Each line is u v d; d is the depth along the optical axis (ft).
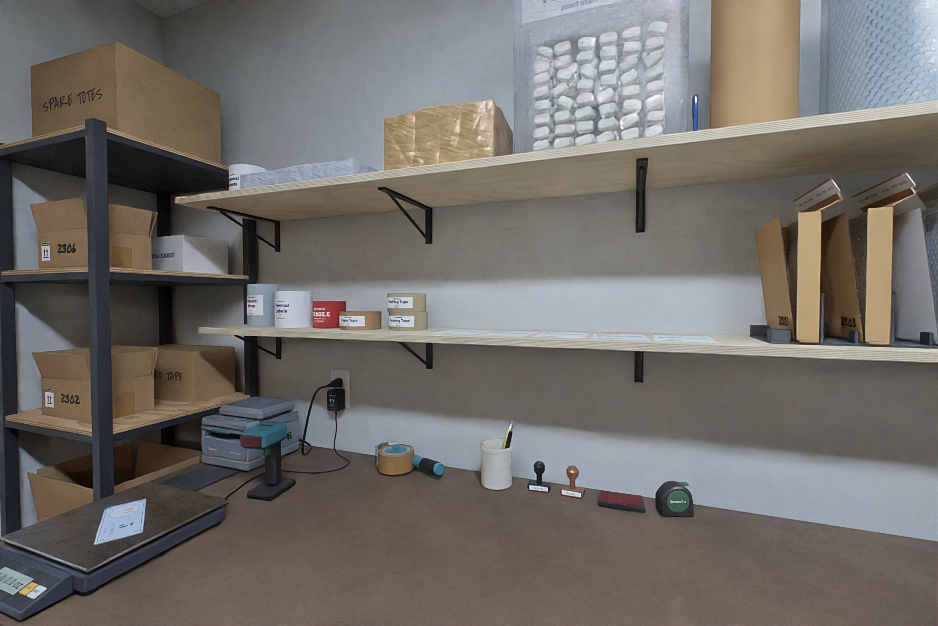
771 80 2.385
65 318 4.348
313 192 3.394
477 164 2.760
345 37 4.274
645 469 3.355
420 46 3.977
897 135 2.224
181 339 5.230
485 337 2.975
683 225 3.221
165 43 5.216
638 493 3.377
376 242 4.196
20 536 2.475
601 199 3.429
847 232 2.344
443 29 3.890
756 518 2.974
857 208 2.845
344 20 4.274
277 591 2.234
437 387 3.992
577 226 3.501
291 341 4.609
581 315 3.505
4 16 3.912
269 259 4.695
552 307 3.589
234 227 4.873
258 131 4.712
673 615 2.062
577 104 2.849
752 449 3.092
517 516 3.005
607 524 2.897
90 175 3.289
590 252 3.468
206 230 5.035
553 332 3.339
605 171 2.845
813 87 2.916
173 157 3.848
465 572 2.389
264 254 4.720
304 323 3.988
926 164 2.703
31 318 4.103
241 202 3.740
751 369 3.083
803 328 2.404
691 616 2.055
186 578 2.339
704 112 3.154
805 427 2.975
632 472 3.390
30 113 4.085
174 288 5.255
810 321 2.392
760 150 2.446
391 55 4.090
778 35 2.376
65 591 2.162
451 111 3.022
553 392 3.602
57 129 3.805
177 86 4.026
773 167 2.762
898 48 2.105
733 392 3.127
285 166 4.586
